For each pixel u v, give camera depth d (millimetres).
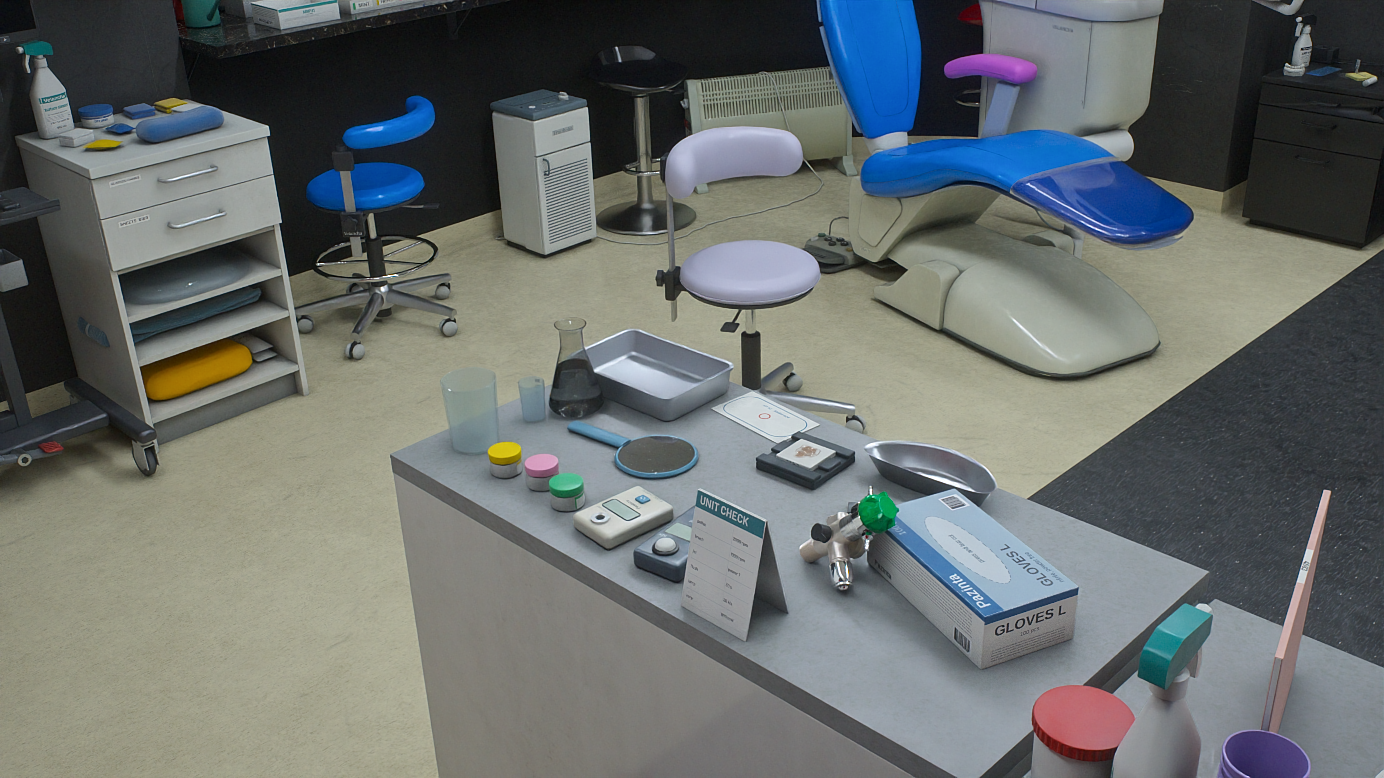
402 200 4332
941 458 1867
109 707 2859
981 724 1411
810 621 1580
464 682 2055
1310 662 1514
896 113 4791
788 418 2029
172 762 2701
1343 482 3505
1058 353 4058
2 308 3882
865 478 1867
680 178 3455
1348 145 4830
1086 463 3635
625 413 2064
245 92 4463
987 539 1594
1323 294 4594
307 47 4572
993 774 1364
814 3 5817
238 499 3612
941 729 1406
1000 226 5290
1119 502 3454
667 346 2187
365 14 4222
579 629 1762
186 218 3692
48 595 3239
